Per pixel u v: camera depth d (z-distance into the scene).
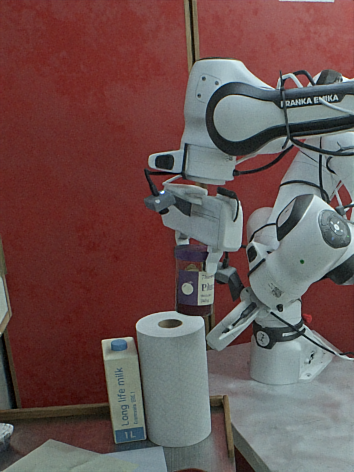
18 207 2.028
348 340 2.370
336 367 1.957
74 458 1.466
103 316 2.197
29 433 1.544
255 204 2.137
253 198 2.129
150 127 2.002
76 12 1.859
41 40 1.871
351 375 1.920
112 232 2.100
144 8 1.881
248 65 1.979
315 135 1.091
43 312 2.161
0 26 1.843
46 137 1.967
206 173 1.218
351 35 1.993
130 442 1.522
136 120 1.988
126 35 1.900
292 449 1.611
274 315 1.796
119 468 1.439
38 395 2.265
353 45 2.004
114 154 2.014
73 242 2.093
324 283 2.275
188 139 1.211
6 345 2.182
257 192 2.124
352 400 1.805
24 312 2.152
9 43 1.862
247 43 1.957
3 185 1.998
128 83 1.947
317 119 1.088
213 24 1.924
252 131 1.097
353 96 1.076
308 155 1.688
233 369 1.935
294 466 1.555
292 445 1.625
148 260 2.151
